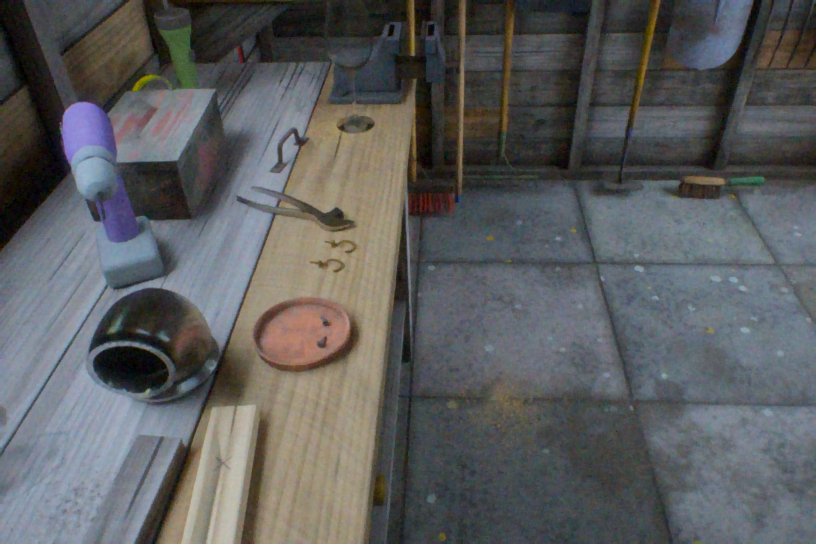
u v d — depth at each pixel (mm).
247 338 784
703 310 2043
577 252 2291
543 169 2645
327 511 605
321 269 882
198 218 988
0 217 1018
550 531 1493
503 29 2349
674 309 2051
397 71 1277
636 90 2345
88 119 791
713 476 1590
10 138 1036
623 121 2539
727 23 2159
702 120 2519
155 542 587
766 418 1718
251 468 639
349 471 637
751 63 2254
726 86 2431
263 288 855
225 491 600
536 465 1629
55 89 1079
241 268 890
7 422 698
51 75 1064
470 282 2184
